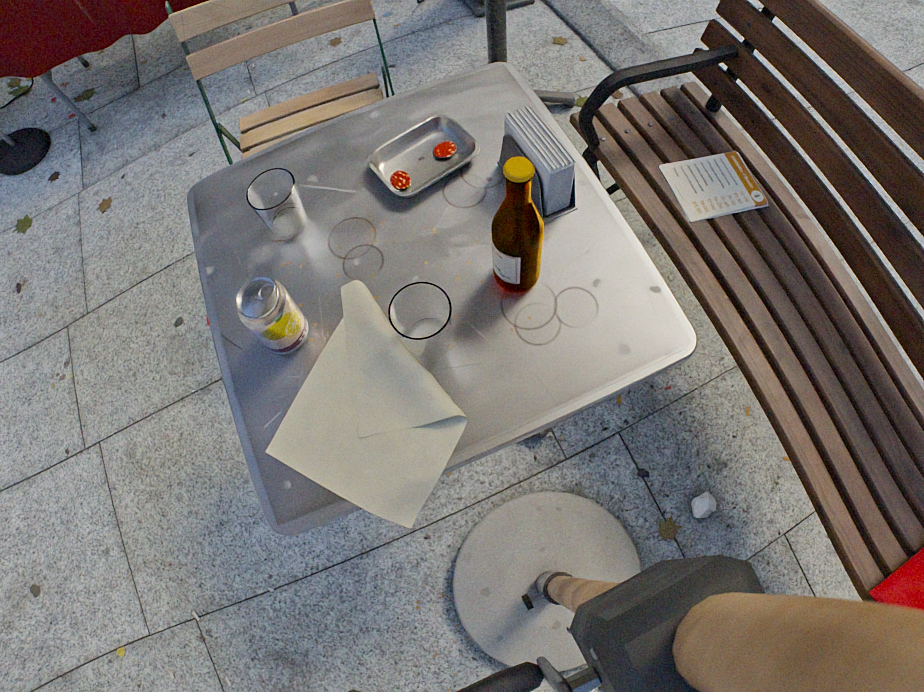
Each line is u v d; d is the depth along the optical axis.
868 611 0.115
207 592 1.313
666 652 0.223
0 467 1.453
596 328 0.743
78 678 1.231
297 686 1.221
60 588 1.316
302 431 0.710
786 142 1.056
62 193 1.846
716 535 1.316
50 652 1.257
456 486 1.399
